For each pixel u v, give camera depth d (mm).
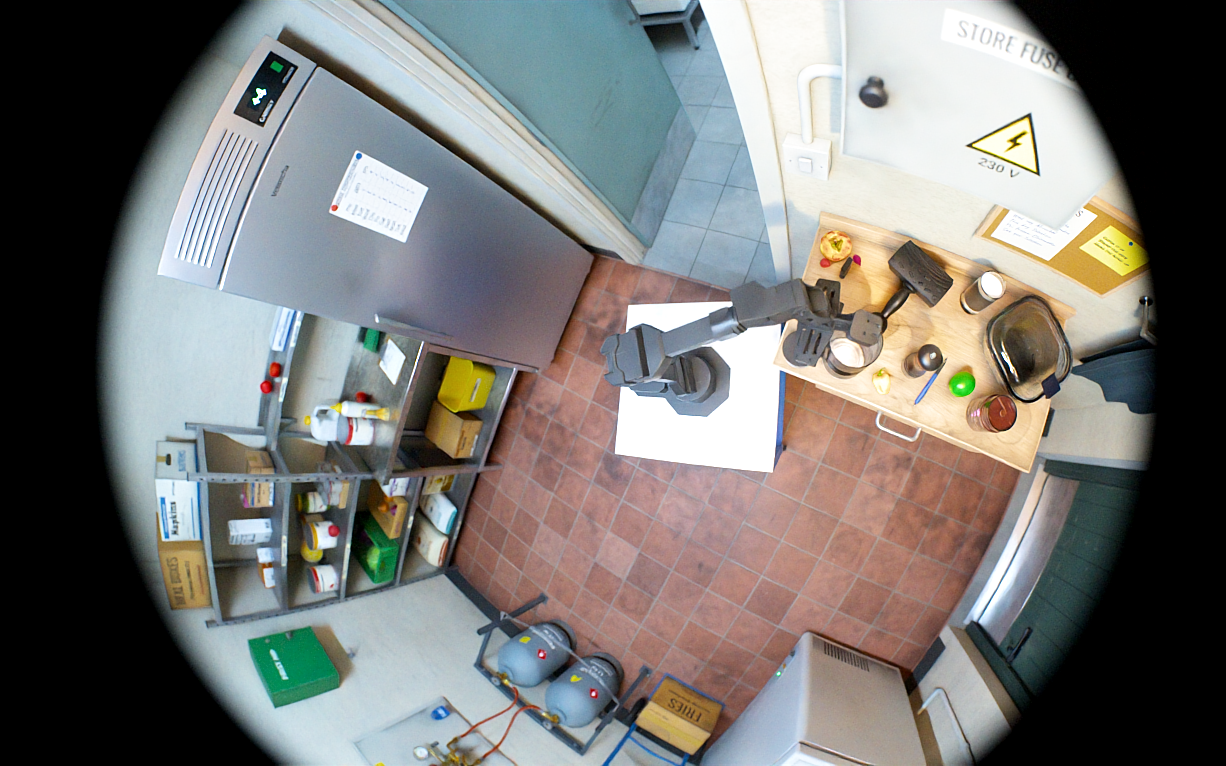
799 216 877
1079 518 719
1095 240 305
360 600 1680
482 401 2154
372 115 849
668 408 1098
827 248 805
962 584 1146
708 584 1679
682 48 2243
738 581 1621
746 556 1629
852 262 792
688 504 1793
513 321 1738
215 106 709
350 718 955
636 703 1592
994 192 312
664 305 1152
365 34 585
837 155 584
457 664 1608
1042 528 927
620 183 1640
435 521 2238
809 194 759
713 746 1392
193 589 822
